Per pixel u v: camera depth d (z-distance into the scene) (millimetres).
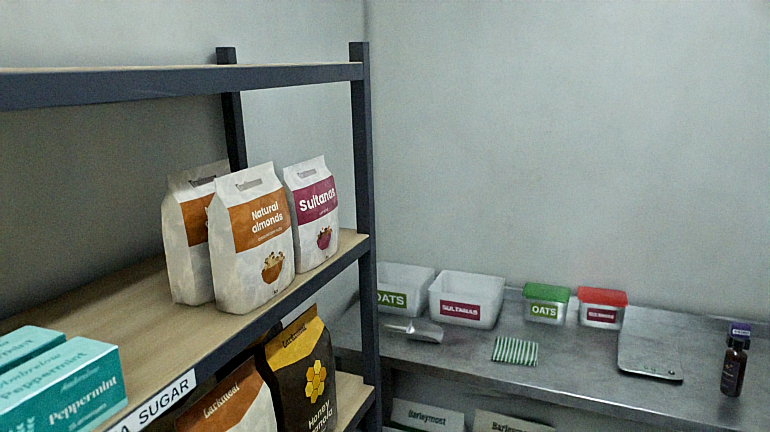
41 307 876
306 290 954
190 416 787
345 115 1894
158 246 1142
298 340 1039
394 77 1995
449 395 2289
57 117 913
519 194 1932
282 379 965
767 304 1721
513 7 1770
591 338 1740
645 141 1726
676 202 1740
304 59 1613
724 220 1702
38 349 599
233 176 809
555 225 1912
